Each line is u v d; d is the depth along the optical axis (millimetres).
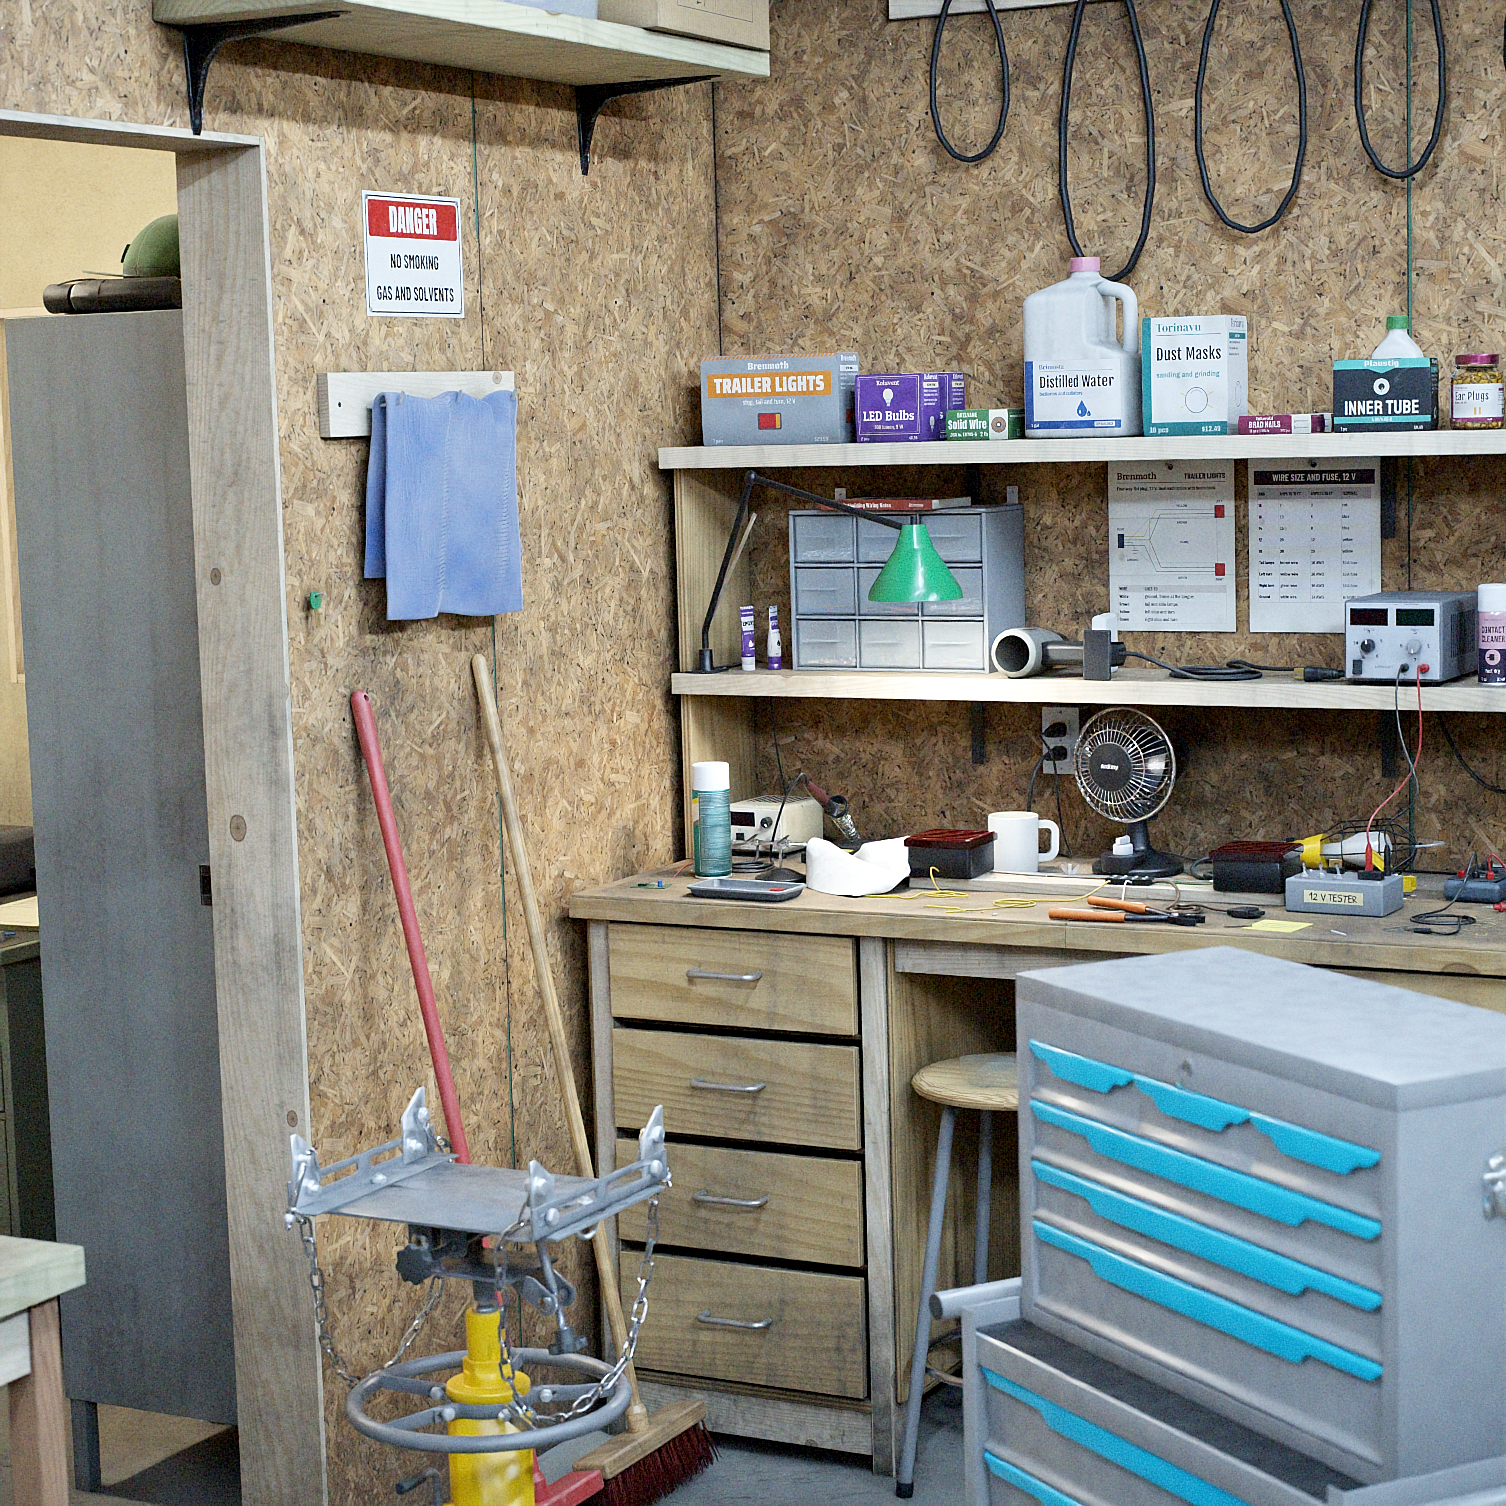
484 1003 4674
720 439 5071
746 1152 4746
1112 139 4909
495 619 4670
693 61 4560
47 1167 5498
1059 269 4977
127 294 4456
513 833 4606
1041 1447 2981
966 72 5012
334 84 4258
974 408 5075
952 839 4852
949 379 4964
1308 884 4452
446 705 4556
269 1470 4372
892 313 5125
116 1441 4986
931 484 5128
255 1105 4306
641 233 5035
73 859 4613
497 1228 3424
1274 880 4518
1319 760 4868
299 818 4234
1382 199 4716
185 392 4412
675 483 5089
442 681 4544
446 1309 4603
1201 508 4906
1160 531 4943
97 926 4606
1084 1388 2880
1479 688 4472
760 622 5311
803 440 5004
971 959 4566
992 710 5124
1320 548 4822
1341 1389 2637
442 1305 4593
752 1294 4770
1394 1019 2779
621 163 4970
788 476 5252
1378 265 4731
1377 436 4477
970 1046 4894
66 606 4562
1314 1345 2654
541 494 4779
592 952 4855
